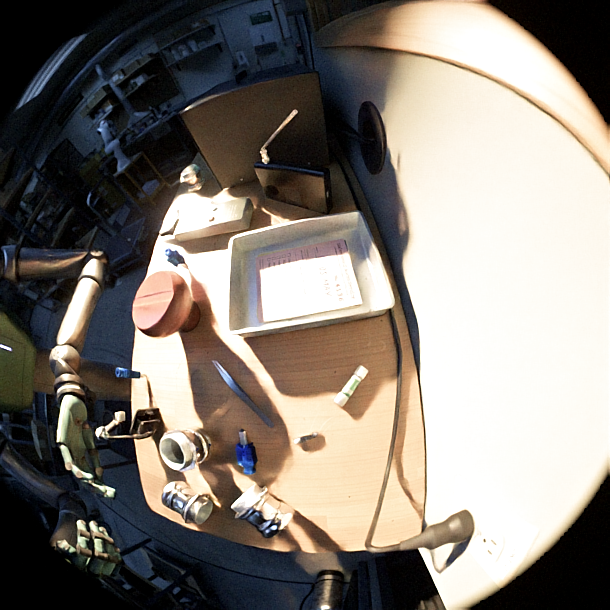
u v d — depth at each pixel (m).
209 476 0.205
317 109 0.257
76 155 1.492
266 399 0.240
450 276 0.138
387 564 0.463
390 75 0.106
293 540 0.151
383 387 0.222
